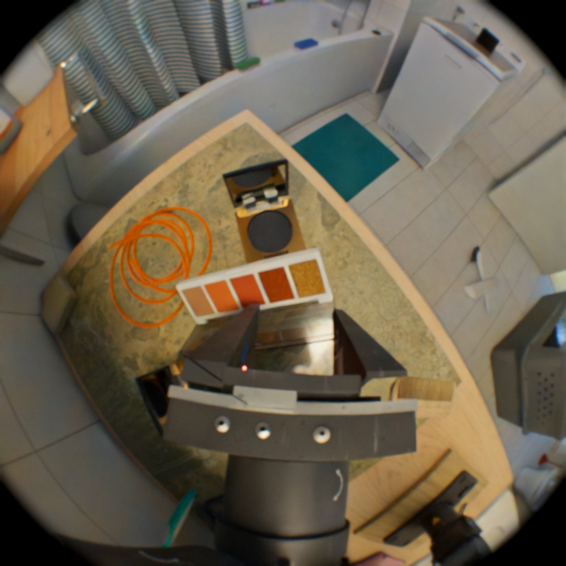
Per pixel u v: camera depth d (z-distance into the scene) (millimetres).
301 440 79
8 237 259
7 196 167
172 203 315
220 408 86
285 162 248
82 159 657
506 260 1180
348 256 305
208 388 109
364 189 1226
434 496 241
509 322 1125
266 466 77
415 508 239
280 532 57
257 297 204
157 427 208
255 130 331
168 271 303
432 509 223
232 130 332
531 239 1102
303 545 52
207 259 300
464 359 1102
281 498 67
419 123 999
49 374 237
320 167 1231
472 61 468
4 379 143
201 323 228
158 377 254
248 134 330
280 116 1081
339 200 318
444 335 293
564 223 744
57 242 442
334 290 300
